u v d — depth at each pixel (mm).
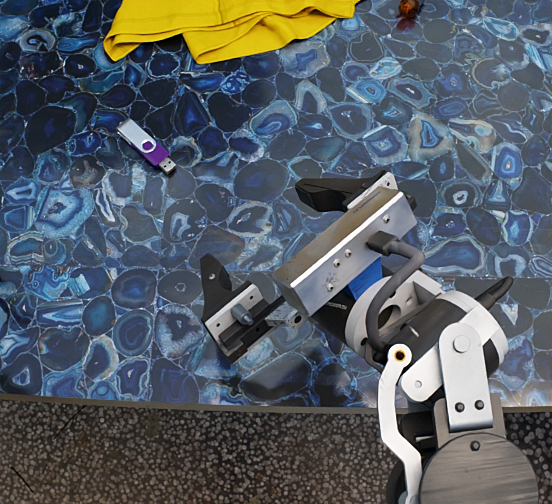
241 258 634
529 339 606
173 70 722
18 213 649
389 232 409
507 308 618
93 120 694
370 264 410
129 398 578
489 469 342
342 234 402
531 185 673
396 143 689
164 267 629
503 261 637
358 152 683
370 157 681
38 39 740
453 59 737
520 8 774
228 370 591
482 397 355
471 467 343
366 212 408
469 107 710
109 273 625
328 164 677
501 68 734
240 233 644
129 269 627
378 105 708
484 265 635
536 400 583
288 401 580
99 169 670
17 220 646
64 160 674
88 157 676
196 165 674
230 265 631
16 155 676
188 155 678
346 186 520
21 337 598
